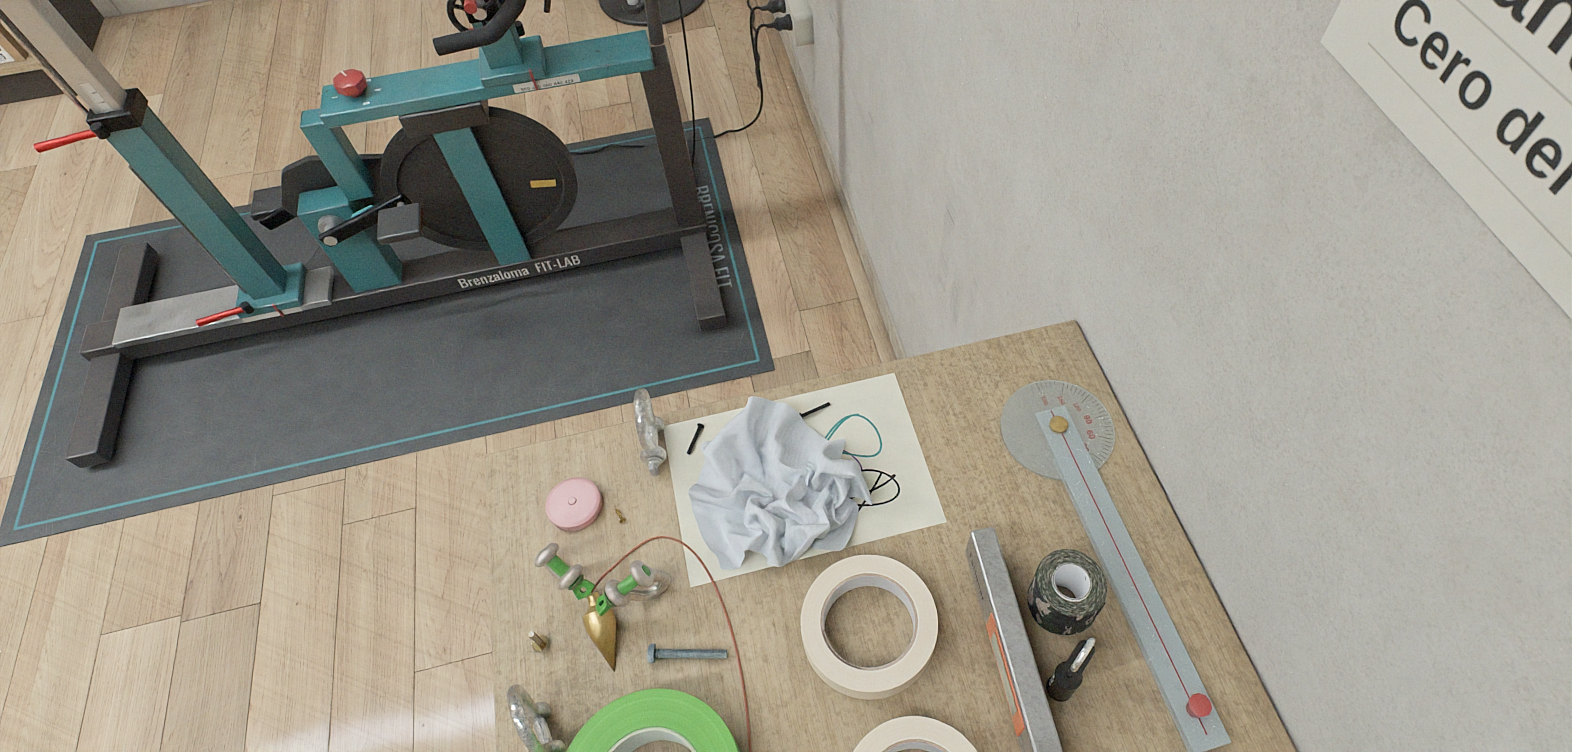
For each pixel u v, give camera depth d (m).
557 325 2.019
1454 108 0.435
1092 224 0.867
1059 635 0.760
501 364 1.962
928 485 0.841
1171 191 0.713
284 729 1.546
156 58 2.600
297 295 1.925
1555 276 0.403
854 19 1.666
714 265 2.109
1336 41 0.500
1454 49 0.427
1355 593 0.599
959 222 1.297
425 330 2.019
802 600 0.781
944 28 1.170
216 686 1.589
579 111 2.433
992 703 0.730
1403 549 0.544
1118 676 0.740
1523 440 0.443
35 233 2.217
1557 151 0.389
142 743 1.538
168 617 1.661
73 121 2.451
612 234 2.062
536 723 0.713
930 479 0.844
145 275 2.076
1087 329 0.934
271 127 2.420
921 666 0.723
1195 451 0.768
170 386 1.947
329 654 1.617
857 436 0.872
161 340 1.932
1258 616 0.727
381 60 2.573
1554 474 0.431
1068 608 0.721
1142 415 0.853
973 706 0.729
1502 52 0.404
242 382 1.949
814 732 0.720
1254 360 0.653
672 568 0.800
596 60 1.668
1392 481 0.540
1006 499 0.831
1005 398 0.893
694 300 1.978
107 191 2.295
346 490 1.800
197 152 2.370
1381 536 0.561
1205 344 0.714
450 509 1.772
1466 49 0.421
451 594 1.674
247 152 2.366
